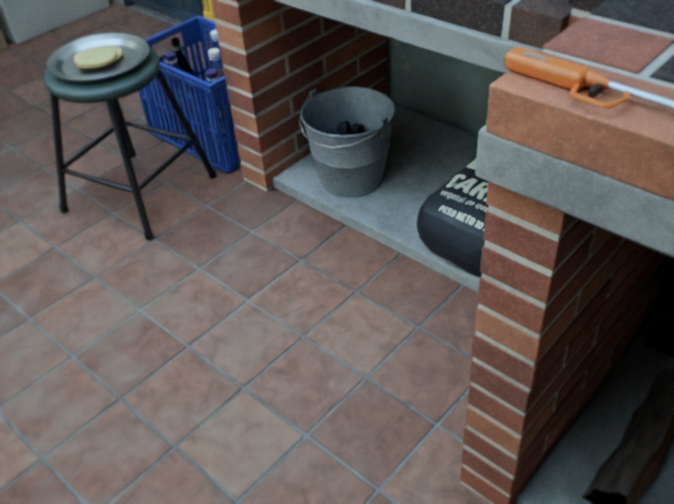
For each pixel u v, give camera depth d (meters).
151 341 1.822
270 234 2.115
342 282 1.943
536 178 0.883
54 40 3.236
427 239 1.886
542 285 1.005
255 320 1.855
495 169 0.921
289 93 2.165
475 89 2.308
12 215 2.266
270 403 1.653
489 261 1.053
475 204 1.831
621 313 1.452
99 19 3.386
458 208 1.838
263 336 1.811
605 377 1.603
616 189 0.814
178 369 1.747
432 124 2.442
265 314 1.869
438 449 1.536
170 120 2.421
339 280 1.950
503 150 0.895
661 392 1.500
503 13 1.328
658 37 0.919
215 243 2.099
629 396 1.562
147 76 1.959
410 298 1.880
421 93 2.476
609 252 1.171
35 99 2.830
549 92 0.834
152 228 2.170
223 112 2.236
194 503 1.476
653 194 0.788
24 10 3.185
